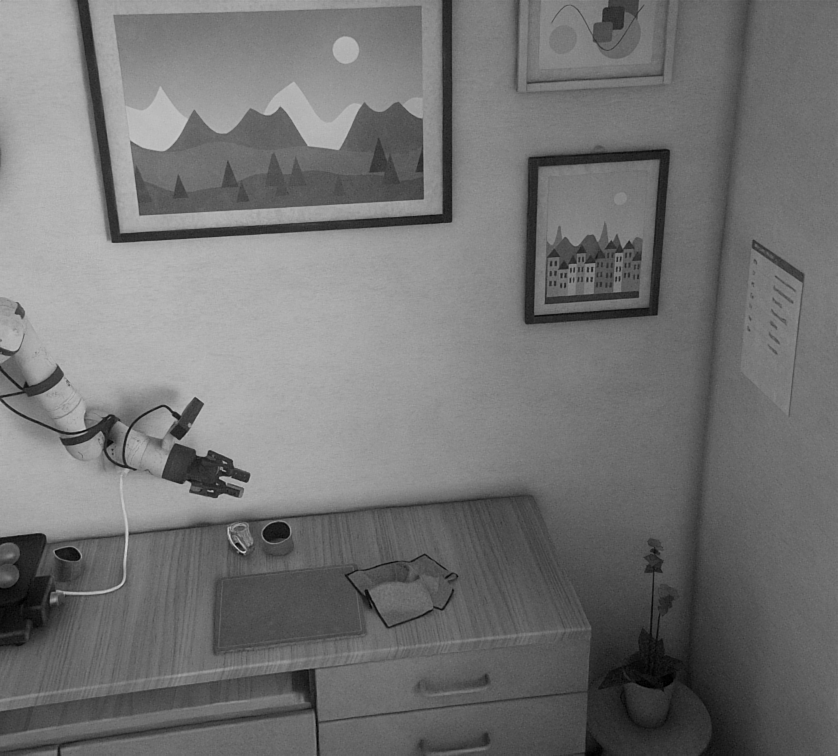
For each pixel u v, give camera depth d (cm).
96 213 210.5
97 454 214.7
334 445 236.7
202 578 220.7
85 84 201.3
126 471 226.3
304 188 213.3
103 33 197.7
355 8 201.8
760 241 213.2
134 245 213.8
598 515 253.0
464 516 238.7
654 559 231.1
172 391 226.6
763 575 224.0
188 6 197.9
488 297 228.5
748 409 224.2
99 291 216.4
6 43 197.0
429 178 216.1
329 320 225.5
